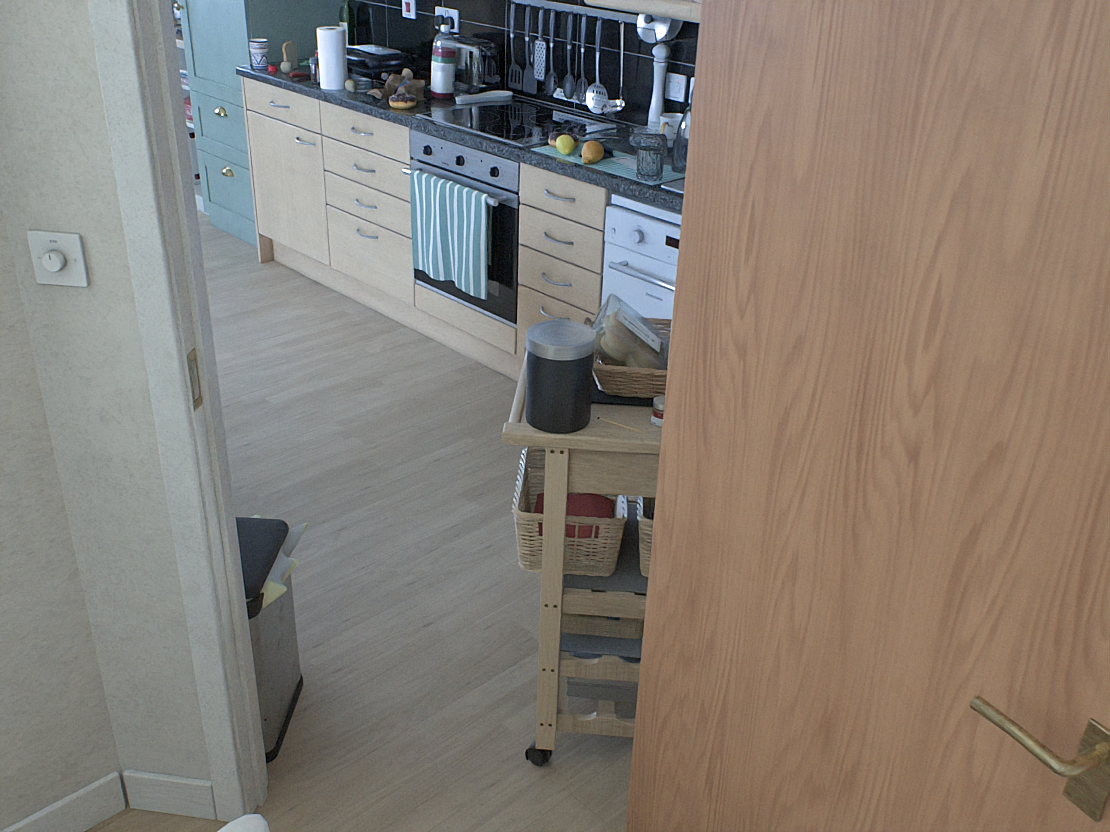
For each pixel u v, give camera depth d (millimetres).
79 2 1477
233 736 2084
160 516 1872
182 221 1649
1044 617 1076
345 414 3785
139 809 2217
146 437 1799
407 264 4226
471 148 3732
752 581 1498
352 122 4203
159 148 1568
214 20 4891
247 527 2313
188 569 1899
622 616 2150
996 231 1030
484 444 3628
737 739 1616
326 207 4538
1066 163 952
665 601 1716
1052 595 1062
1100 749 1038
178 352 1700
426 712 2494
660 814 1883
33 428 1799
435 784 2304
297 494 3309
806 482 1353
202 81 5130
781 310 1326
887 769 1332
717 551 1558
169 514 1849
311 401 3864
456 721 2472
